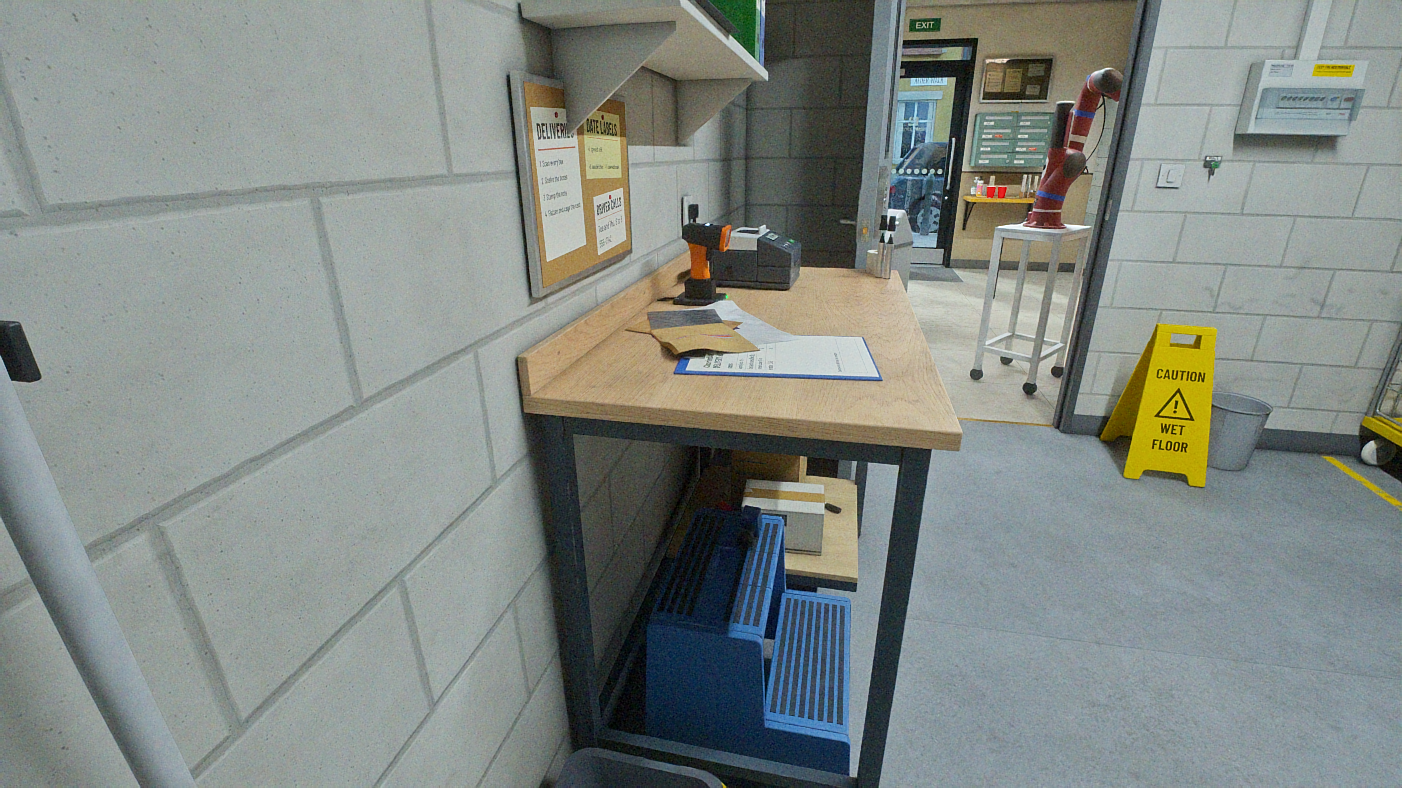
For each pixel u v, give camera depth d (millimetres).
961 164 6355
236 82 432
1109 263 2495
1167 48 2193
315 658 543
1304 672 1468
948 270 6581
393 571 641
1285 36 2094
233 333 447
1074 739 1324
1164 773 1239
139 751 334
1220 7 2111
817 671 1244
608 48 865
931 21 5959
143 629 396
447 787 763
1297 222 2285
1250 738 1305
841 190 2639
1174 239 2408
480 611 816
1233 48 2144
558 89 884
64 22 327
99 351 361
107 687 317
